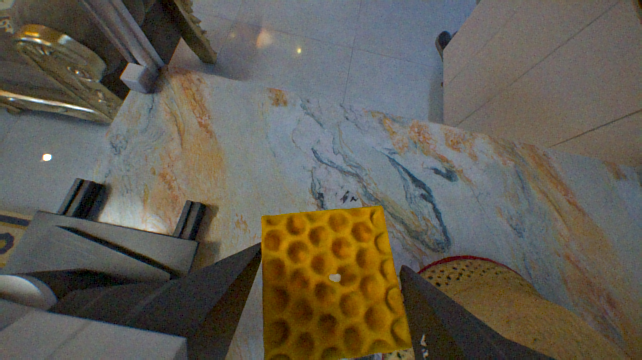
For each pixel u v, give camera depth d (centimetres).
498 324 21.2
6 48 74.0
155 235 26.7
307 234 10.5
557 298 31.6
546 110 67.7
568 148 59.7
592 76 57.7
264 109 36.5
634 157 47.2
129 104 34.5
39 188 106.1
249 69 138.9
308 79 140.9
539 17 76.8
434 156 36.9
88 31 60.9
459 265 30.3
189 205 28.8
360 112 38.2
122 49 31.5
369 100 140.5
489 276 29.0
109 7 26.5
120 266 24.1
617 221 36.4
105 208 29.6
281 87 137.1
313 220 11.0
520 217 35.0
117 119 33.6
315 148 35.2
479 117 95.5
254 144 34.5
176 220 30.0
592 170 39.1
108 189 30.3
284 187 32.8
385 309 9.7
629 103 49.7
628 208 37.4
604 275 33.4
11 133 112.8
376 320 10.0
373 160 35.6
